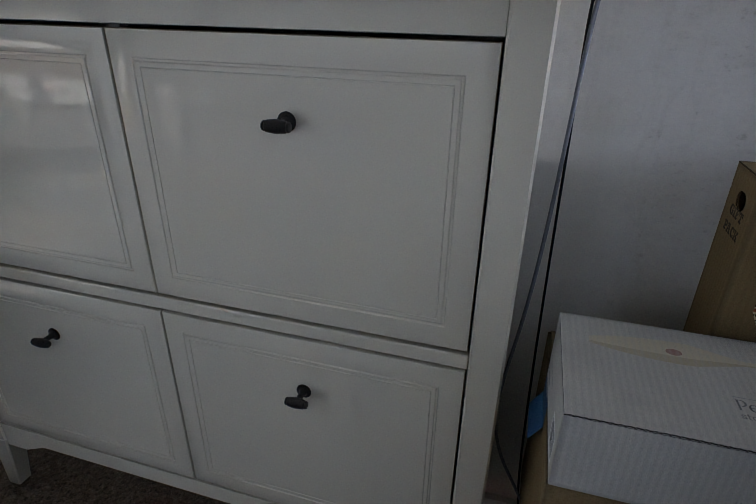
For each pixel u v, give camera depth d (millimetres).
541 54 476
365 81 537
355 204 601
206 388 817
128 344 827
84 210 731
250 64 567
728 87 615
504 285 587
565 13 631
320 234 632
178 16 567
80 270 786
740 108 620
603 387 527
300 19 530
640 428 479
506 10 472
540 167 718
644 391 522
